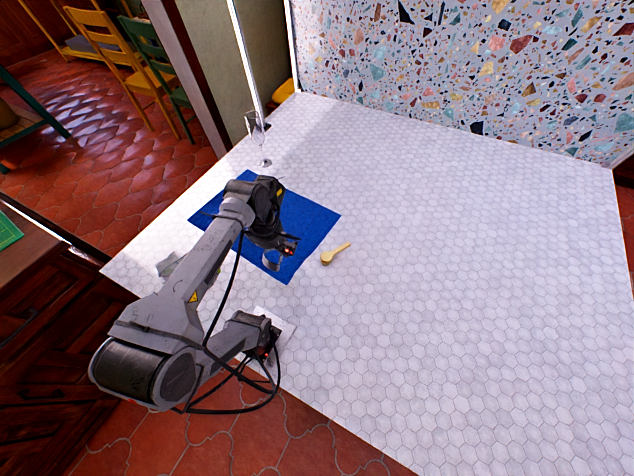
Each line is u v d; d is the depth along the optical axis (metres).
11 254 0.666
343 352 0.629
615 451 0.512
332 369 0.608
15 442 0.804
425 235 0.816
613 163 0.940
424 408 0.561
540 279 0.722
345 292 0.716
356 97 1.231
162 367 0.236
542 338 0.635
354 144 1.085
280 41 1.791
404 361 0.614
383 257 0.775
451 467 0.505
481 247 0.786
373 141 1.094
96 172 2.159
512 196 0.899
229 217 0.354
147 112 2.663
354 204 0.897
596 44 0.747
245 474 1.063
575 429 0.533
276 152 1.069
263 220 0.431
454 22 0.855
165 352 0.241
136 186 2.046
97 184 2.071
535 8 0.748
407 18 0.905
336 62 1.144
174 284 0.283
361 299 0.703
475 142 1.072
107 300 0.902
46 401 0.840
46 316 0.741
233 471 1.070
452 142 1.076
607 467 0.499
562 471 0.498
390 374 0.599
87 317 0.855
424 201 0.896
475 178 0.953
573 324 0.651
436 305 0.688
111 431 1.156
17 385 0.743
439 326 0.657
